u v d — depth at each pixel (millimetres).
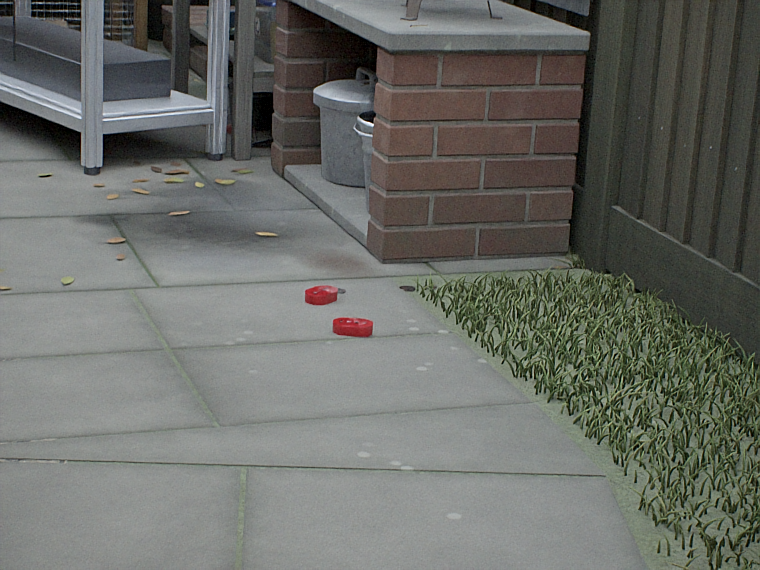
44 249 3484
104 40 4612
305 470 2444
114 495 2322
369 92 3951
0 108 4880
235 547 2189
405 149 3449
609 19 3426
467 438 2599
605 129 3466
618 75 3414
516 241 3599
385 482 2418
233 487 2370
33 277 3289
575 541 2262
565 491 2423
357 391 2773
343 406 2702
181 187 4070
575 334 3068
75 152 4379
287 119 4182
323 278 3394
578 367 2941
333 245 3639
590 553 2229
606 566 2194
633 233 3409
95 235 3610
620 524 2323
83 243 3544
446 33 3386
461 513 2329
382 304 3245
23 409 2612
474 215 3547
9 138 4496
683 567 2148
